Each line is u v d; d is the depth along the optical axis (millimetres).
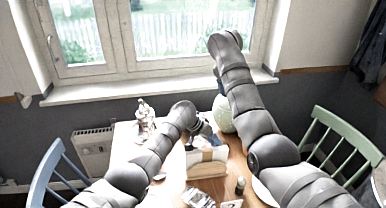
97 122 1257
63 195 1499
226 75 496
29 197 606
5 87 1010
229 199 735
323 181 271
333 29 1197
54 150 801
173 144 585
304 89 1434
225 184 788
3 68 953
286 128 1638
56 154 814
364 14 1173
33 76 1014
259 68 1431
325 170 1689
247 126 412
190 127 730
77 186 1545
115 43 1157
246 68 495
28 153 1289
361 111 1332
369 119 1272
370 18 1038
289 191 287
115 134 1021
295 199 274
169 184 789
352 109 1407
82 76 1237
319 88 1459
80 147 1213
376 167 773
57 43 1096
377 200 697
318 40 1223
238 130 437
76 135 1189
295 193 278
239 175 822
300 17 1115
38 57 1061
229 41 522
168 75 1337
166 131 581
